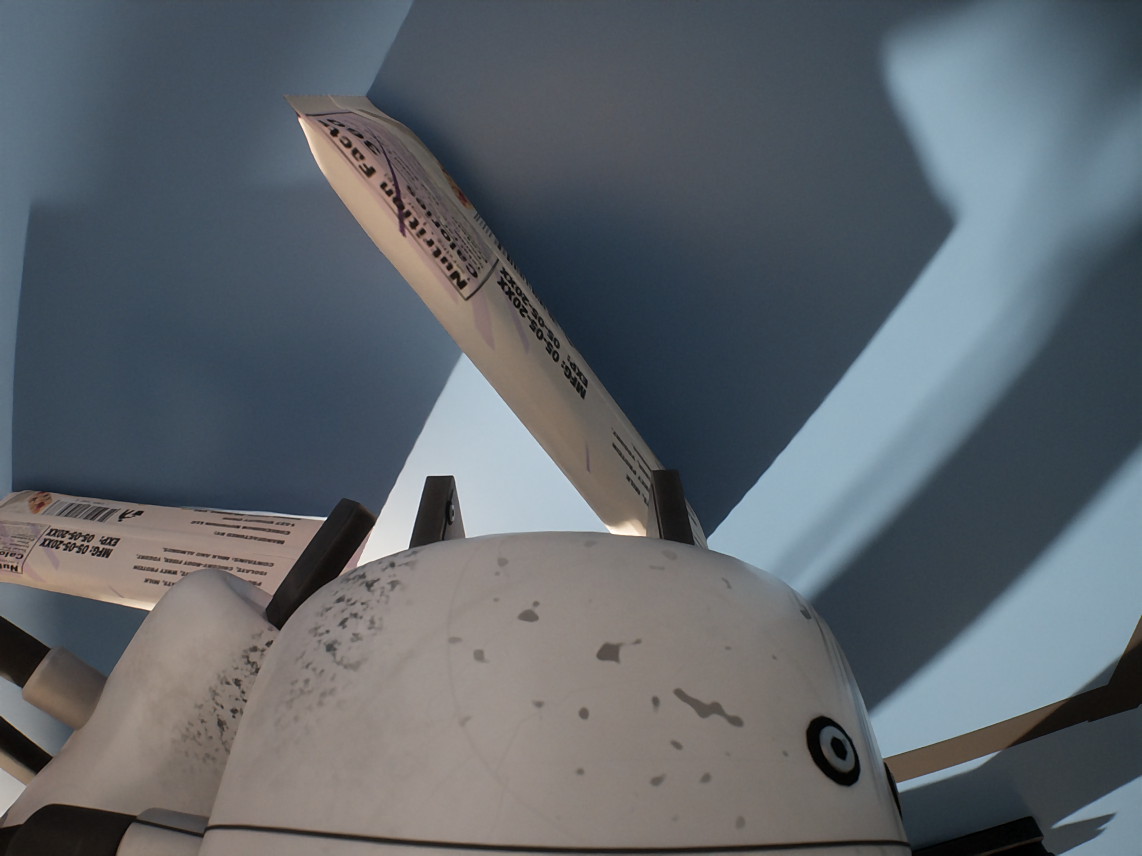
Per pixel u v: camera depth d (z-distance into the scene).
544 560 0.061
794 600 0.066
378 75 0.122
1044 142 0.124
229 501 0.179
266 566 0.155
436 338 0.153
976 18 0.111
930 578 0.194
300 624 0.063
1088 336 0.149
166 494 0.178
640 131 0.129
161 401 0.162
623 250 0.142
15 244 0.136
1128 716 0.252
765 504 0.178
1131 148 0.123
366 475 0.173
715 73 0.122
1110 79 0.115
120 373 0.157
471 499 0.177
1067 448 0.168
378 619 0.057
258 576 0.151
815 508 0.178
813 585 0.194
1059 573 0.195
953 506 0.179
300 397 0.161
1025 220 0.134
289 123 0.126
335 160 0.093
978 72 0.117
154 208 0.134
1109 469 0.172
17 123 0.121
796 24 0.116
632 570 0.060
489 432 0.166
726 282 0.146
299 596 0.097
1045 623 0.209
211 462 0.172
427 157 0.118
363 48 0.119
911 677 0.220
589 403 0.126
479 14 0.116
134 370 0.157
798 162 0.131
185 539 0.159
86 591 0.144
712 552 0.068
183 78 0.119
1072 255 0.138
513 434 0.166
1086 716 0.248
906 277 0.144
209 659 0.082
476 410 0.163
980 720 0.241
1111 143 0.123
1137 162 0.124
